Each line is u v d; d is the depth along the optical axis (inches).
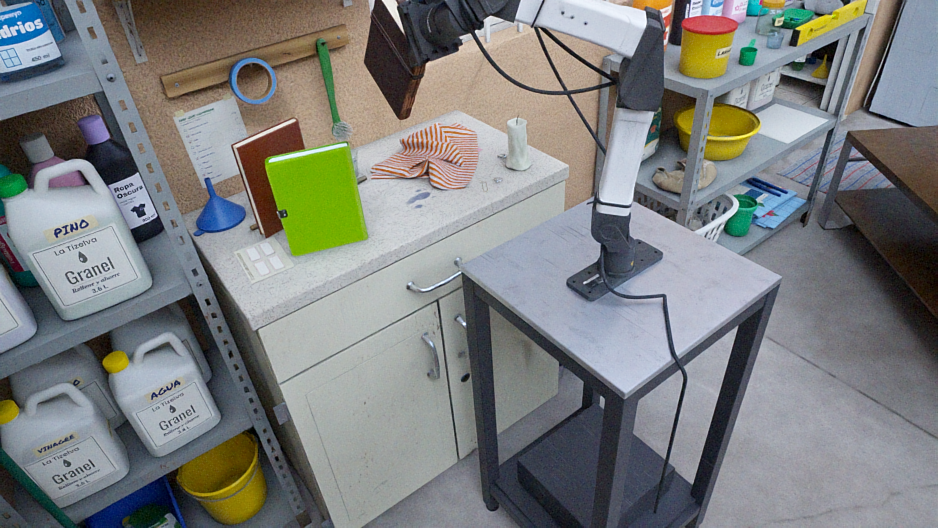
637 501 57.78
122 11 45.59
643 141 38.25
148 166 52.25
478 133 63.86
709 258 46.15
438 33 37.51
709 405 77.32
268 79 53.51
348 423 55.78
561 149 83.07
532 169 57.11
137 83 48.74
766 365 81.61
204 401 53.75
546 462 61.67
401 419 60.21
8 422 45.52
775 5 77.63
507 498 63.73
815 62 148.86
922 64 121.35
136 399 49.29
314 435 53.92
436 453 66.78
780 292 92.45
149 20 47.17
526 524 61.32
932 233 90.48
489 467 62.91
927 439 70.79
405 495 67.16
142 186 49.34
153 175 41.14
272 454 60.33
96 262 42.31
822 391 77.50
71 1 33.98
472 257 55.32
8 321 40.82
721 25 68.59
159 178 41.47
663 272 45.31
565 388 81.43
